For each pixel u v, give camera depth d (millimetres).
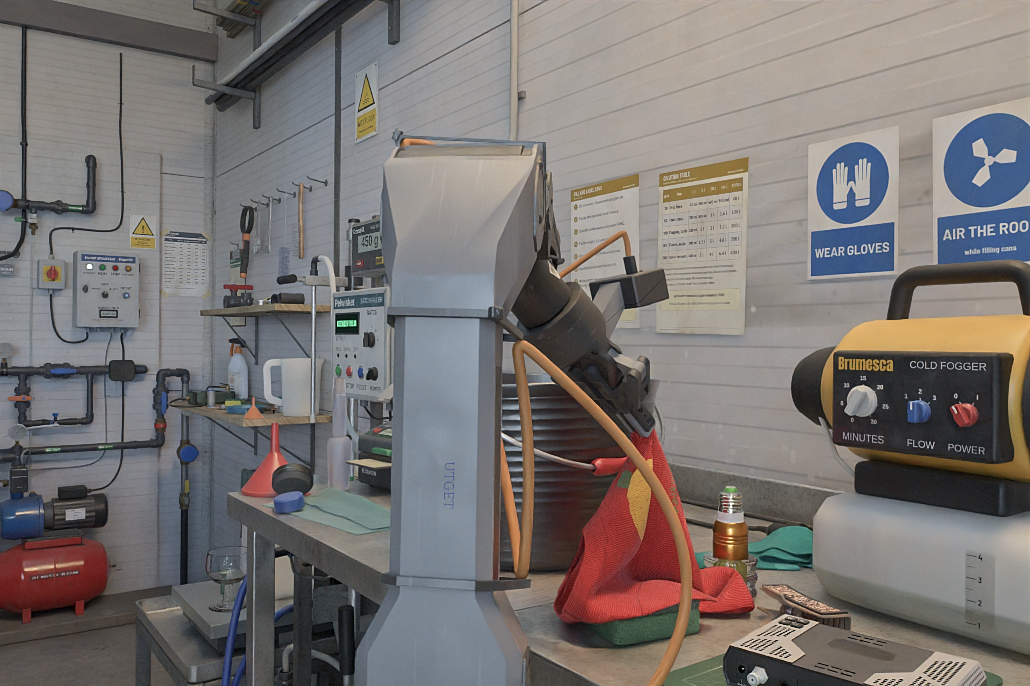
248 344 3596
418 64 2376
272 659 1519
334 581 1900
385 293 1863
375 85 2592
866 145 1244
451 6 2229
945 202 1147
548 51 1882
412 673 400
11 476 3248
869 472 905
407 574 403
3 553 3309
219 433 3938
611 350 798
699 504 1433
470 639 398
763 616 863
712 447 1486
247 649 1523
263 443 3432
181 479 3850
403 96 2449
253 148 3557
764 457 1394
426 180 442
